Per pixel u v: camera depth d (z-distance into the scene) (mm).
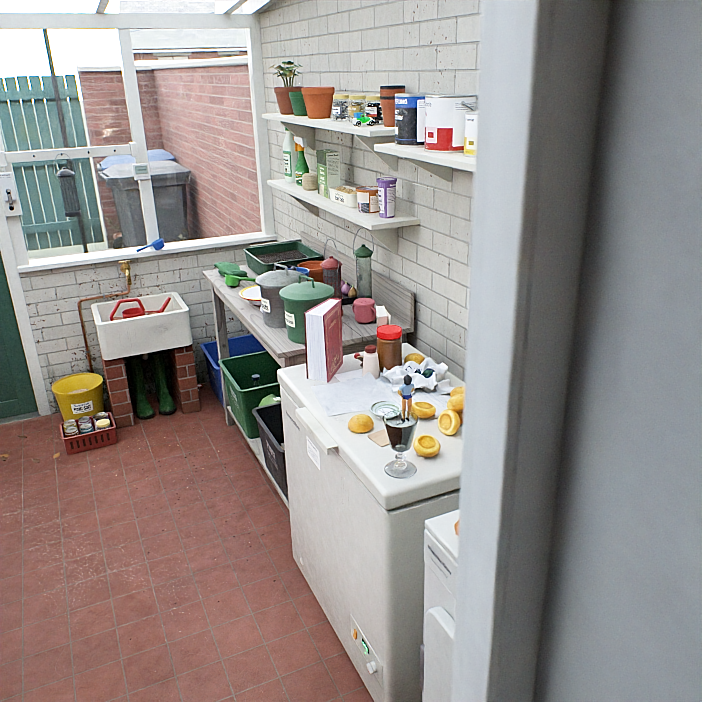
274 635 2318
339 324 2280
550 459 578
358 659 2094
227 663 2214
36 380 3773
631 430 501
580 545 581
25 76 6691
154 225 3767
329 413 2017
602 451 534
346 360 2385
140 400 3843
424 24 2181
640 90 438
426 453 1755
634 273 470
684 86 408
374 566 1805
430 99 1915
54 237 7314
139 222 6045
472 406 607
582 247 509
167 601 2480
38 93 6762
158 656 2248
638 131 445
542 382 541
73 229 7367
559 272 508
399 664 1875
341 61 2795
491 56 492
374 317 2610
